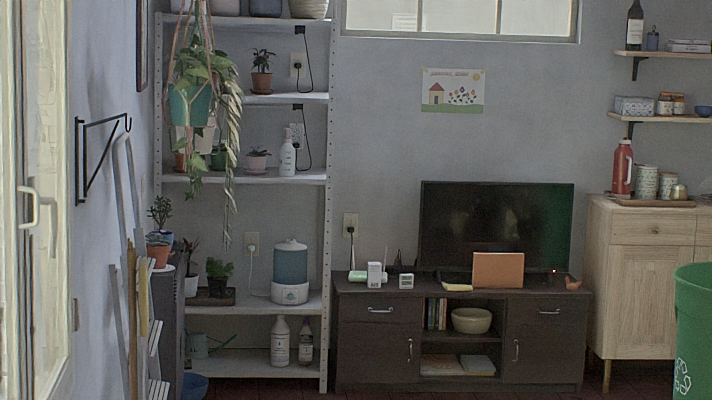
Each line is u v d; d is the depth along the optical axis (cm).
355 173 543.7
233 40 527.4
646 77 548.4
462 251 535.0
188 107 299.1
